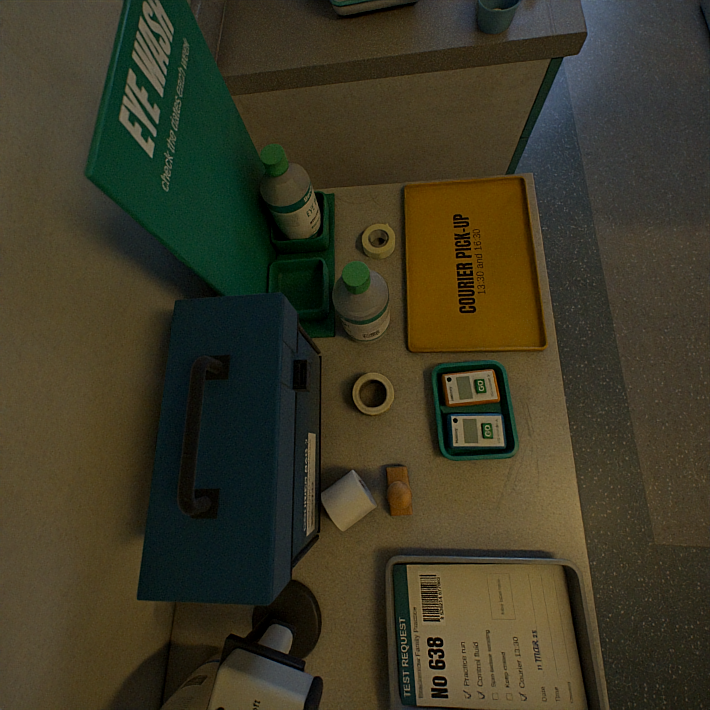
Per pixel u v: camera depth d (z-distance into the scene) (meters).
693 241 1.304
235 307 0.348
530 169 1.474
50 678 0.313
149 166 0.286
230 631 0.467
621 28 1.606
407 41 0.545
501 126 0.655
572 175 1.441
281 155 0.449
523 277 0.540
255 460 0.306
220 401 0.324
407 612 0.441
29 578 0.296
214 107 0.404
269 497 0.296
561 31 0.510
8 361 0.283
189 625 0.476
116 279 0.394
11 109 0.288
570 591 0.425
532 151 1.496
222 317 0.347
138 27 0.281
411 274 0.566
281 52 0.575
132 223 0.420
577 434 1.183
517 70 0.559
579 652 0.409
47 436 0.314
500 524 0.459
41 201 0.311
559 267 1.345
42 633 0.307
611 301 1.285
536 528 0.453
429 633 0.432
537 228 0.563
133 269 0.420
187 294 0.530
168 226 0.307
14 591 0.285
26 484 0.295
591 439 1.173
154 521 0.303
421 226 0.586
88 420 0.356
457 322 0.535
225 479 0.305
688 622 1.014
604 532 1.099
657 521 1.089
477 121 0.646
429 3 0.560
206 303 0.354
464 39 0.531
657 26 1.583
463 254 0.563
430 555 0.460
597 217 1.379
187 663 0.464
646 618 1.029
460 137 0.680
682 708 0.967
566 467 0.467
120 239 0.401
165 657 0.468
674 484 1.109
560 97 1.550
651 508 1.100
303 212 0.519
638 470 1.132
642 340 1.235
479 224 0.573
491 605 0.431
